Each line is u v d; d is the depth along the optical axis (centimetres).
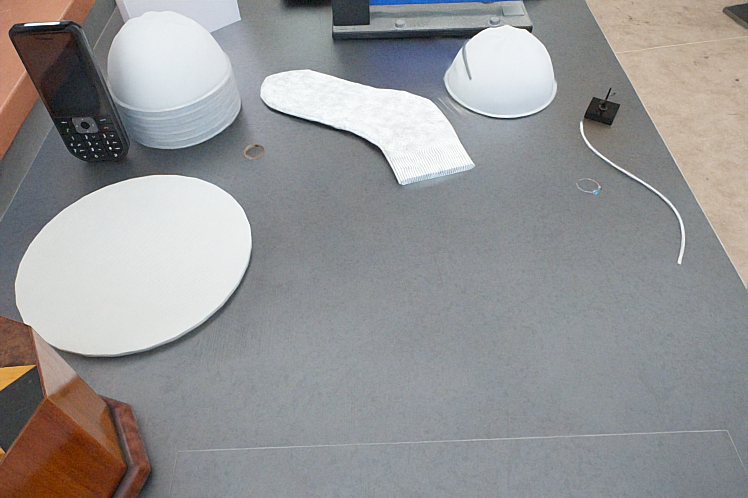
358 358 37.9
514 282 41.8
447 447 30.5
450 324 39.5
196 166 50.7
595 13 219.8
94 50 63.6
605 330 39.0
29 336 26.1
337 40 64.0
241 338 39.1
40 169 50.7
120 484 31.2
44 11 69.6
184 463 30.2
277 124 54.4
